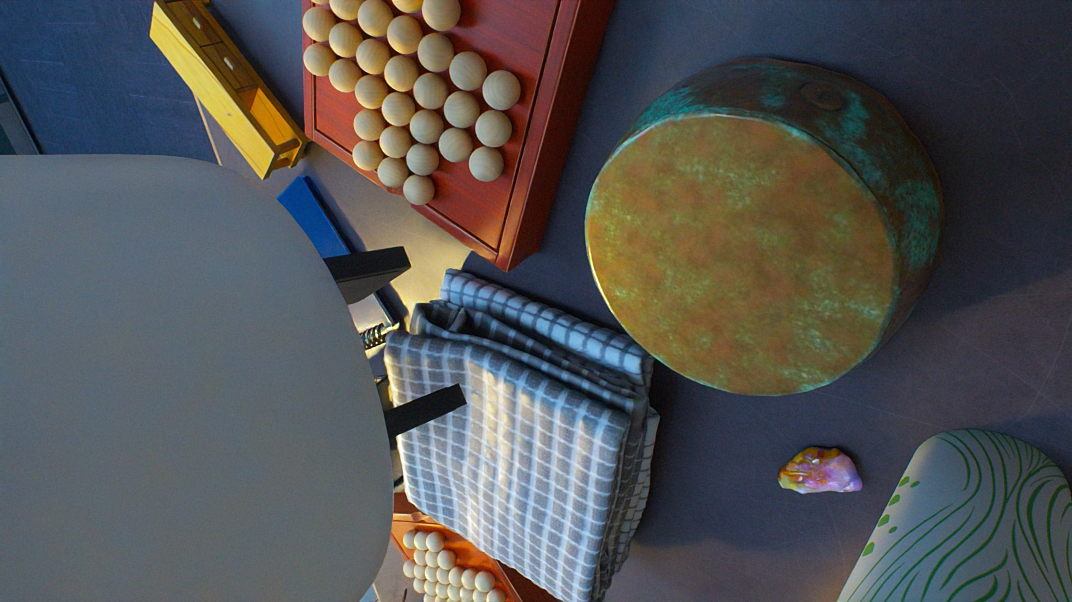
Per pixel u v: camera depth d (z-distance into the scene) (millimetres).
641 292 266
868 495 302
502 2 259
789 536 344
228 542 68
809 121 201
